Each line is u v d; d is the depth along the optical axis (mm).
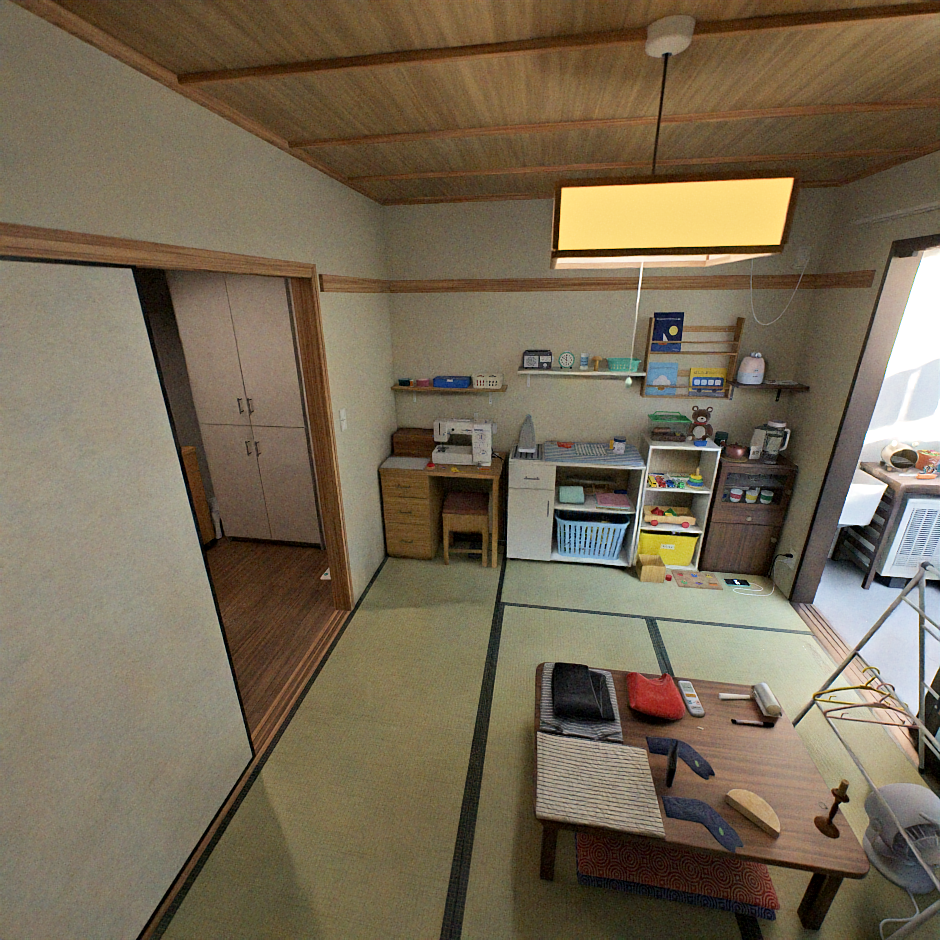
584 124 1612
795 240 2600
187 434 3590
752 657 2344
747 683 2188
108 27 1027
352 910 1389
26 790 1001
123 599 1219
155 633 1330
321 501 2475
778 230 957
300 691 2163
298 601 2813
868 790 1709
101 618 1159
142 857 1321
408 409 3353
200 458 3741
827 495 2498
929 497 2700
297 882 1457
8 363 928
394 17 1004
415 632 2544
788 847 1233
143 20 1003
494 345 3088
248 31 1050
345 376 2475
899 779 1746
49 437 1014
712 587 2888
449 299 3031
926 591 2846
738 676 2228
